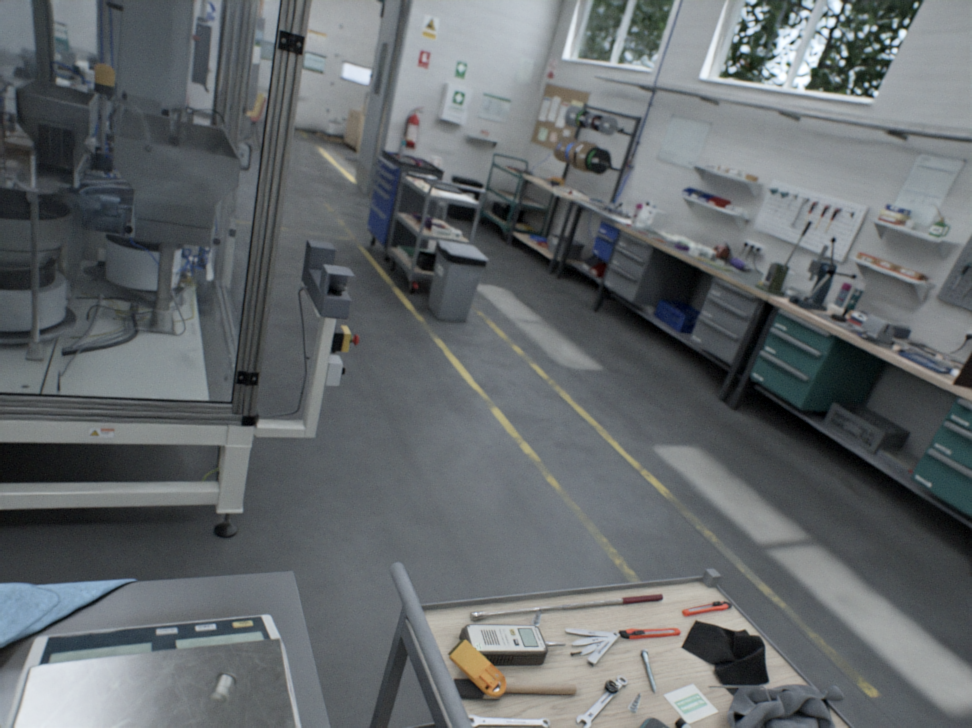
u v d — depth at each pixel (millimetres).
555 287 7271
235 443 2293
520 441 3735
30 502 2124
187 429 2206
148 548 2304
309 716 923
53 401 2006
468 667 1048
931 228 4451
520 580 2648
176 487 2320
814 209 5356
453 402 3977
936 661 2859
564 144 8133
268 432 2389
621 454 3913
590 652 1186
